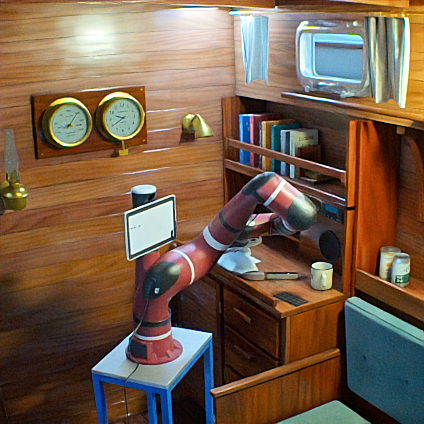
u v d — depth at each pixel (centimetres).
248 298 256.1
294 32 255.8
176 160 297.5
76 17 256.6
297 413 247.6
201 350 236.6
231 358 273.5
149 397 263.0
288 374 239.1
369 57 207.9
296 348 240.9
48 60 255.8
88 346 299.3
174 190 301.0
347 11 210.8
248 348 258.9
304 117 287.6
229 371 277.4
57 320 287.9
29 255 273.6
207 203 311.8
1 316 273.8
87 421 309.5
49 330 287.2
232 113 303.6
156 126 288.1
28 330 281.9
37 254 275.3
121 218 291.2
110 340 304.4
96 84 269.0
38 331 284.5
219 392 223.7
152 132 287.9
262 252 292.2
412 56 203.2
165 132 291.0
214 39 290.8
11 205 248.6
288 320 235.1
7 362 280.4
